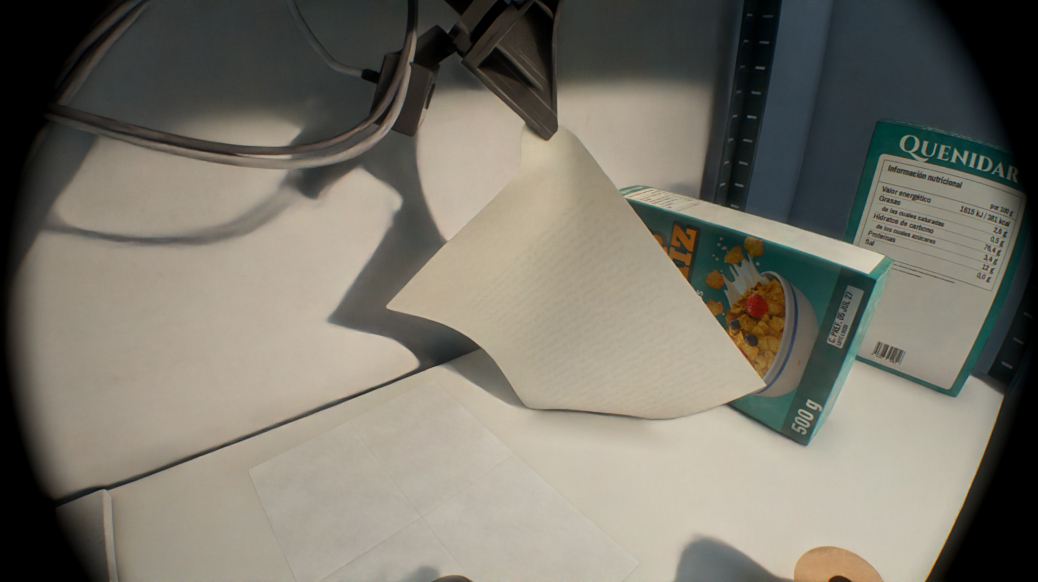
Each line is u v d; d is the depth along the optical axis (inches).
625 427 18.00
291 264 17.24
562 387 17.39
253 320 17.22
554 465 16.40
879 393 19.18
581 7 19.76
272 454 16.77
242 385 17.96
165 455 17.06
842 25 31.57
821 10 30.92
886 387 19.51
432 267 14.68
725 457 16.51
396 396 19.75
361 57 15.62
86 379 14.25
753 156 27.98
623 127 24.26
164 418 16.51
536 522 14.37
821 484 15.16
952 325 17.69
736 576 12.49
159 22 11.69
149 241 14.02
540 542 13.74
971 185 15.47
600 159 24.26
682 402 16.30
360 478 15.89
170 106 12.87
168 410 16.50
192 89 13.04
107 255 13.37
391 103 11.38
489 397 19.64
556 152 13.60
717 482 15.54
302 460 16.55
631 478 15.83
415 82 11.16
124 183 12.92
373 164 17.51
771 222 17.15
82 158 11.89
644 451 16.90
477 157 19.99
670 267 14.18
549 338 17.11
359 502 15.00
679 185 29.14
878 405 18.51
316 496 15.16
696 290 18.41
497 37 11.00
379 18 15.38
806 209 38.95
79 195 12.22
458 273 15.46
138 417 15.88
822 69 34.05
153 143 7.67
